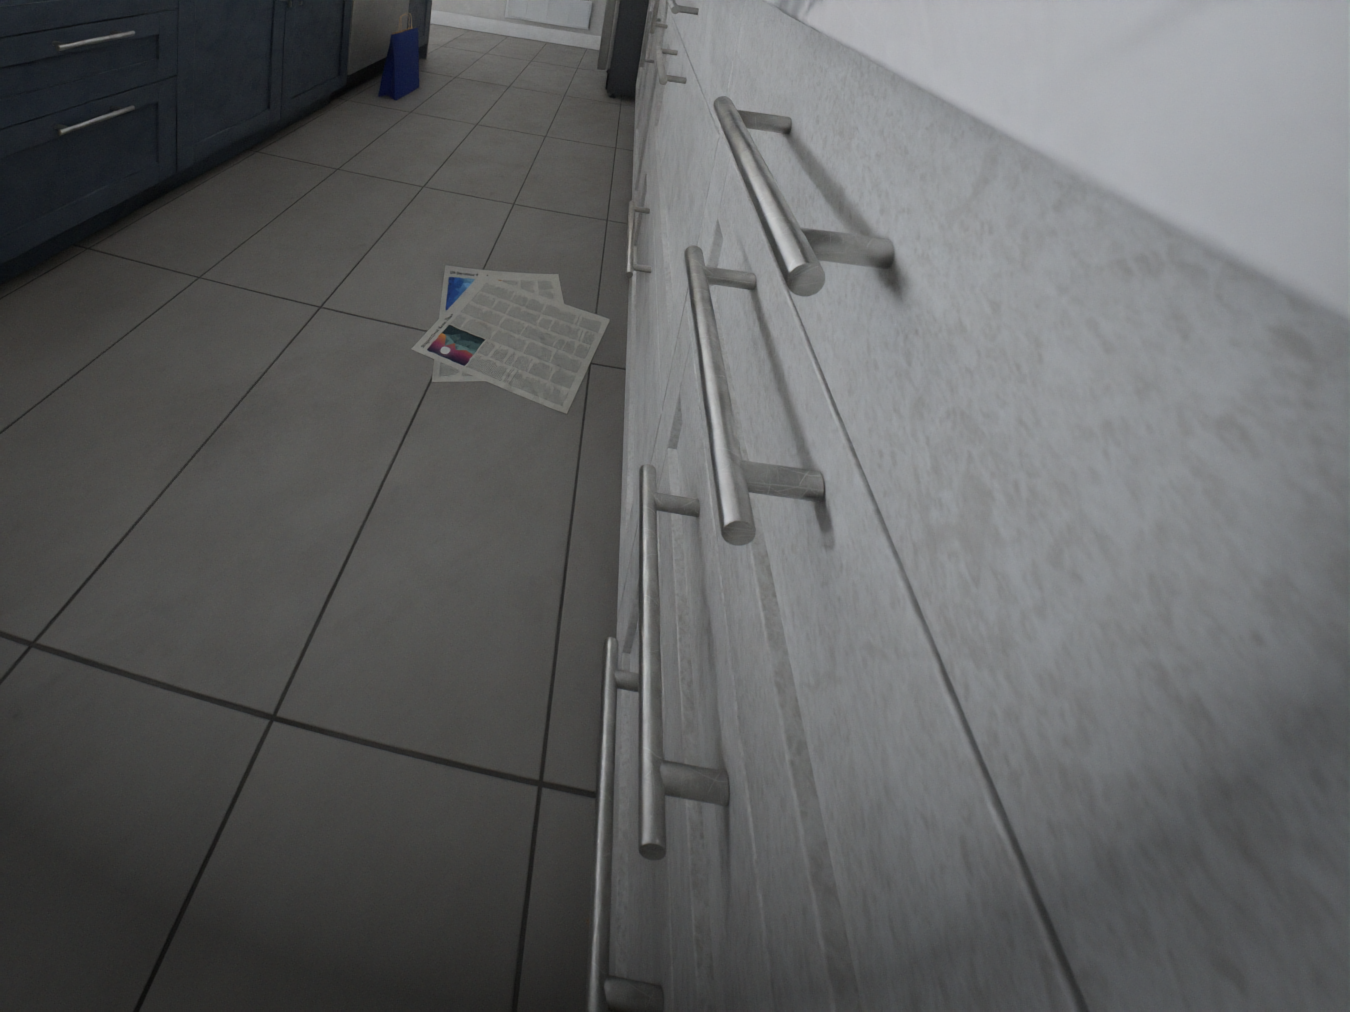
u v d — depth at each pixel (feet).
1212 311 0.248
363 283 4.050
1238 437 0.226
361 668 1.857
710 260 1.470
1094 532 0.283
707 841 0.782
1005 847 0.290
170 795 1.472
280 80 5.901
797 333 0.774
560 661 1.971
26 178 3.237
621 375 3.539
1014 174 0.405
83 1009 1.119
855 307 0.618
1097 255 0.319
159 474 2.405
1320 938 0.166
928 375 0.461
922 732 0.374
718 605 0.872
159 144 4.284
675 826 0.864
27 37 3.126
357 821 1.491
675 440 1.551
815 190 0.809
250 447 2.627
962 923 0.305
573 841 1.515
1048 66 0.217
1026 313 0.367
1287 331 0.217
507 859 1.463
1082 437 0.303
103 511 2.201
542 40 13.730
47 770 1.469
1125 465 0.274
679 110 2.945
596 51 13.449
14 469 2.285
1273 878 0.181
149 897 1.290
